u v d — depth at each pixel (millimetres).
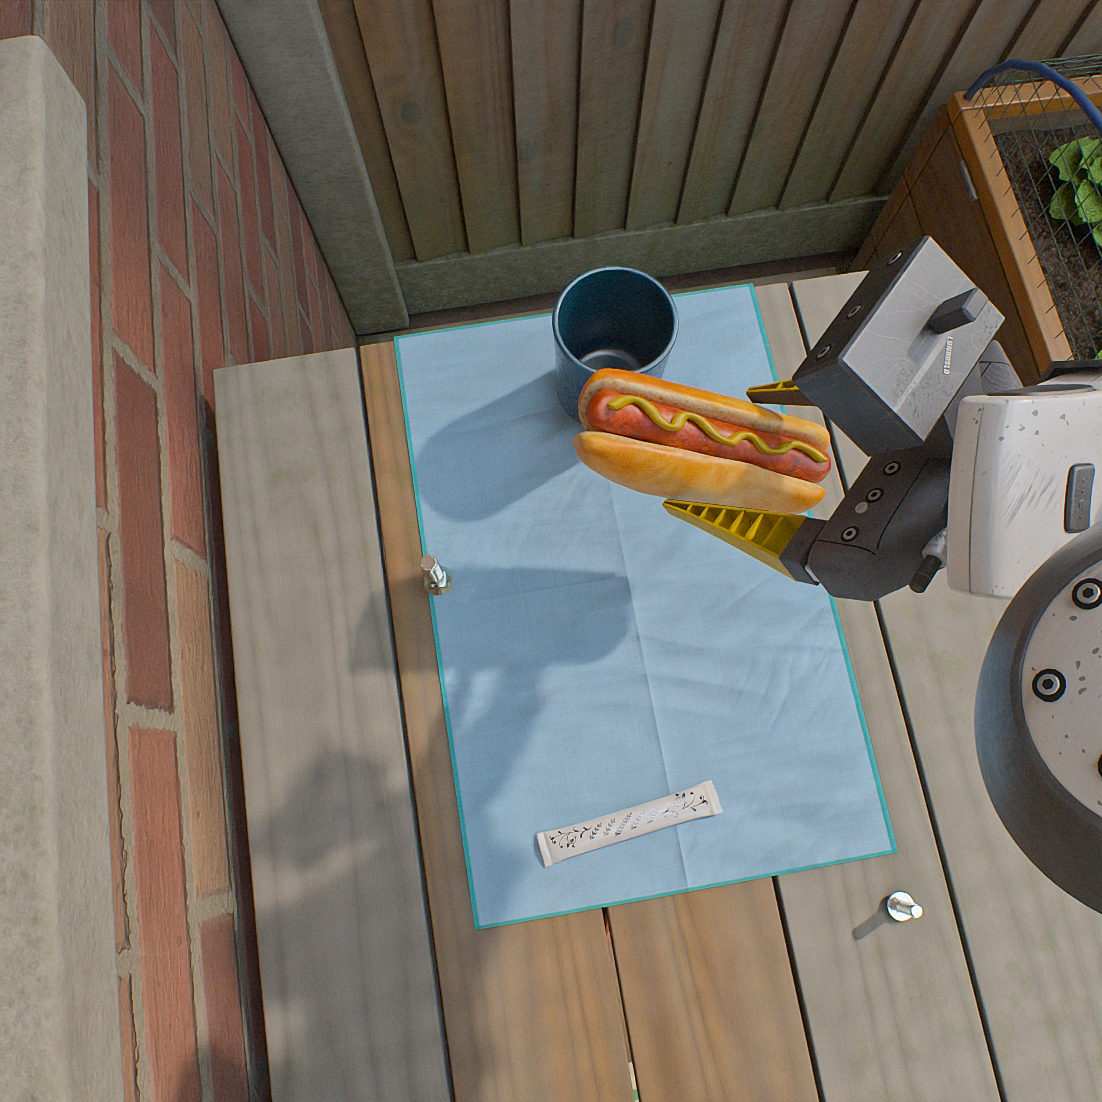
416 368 659
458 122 1188
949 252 1255
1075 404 268
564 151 1288
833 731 590
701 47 1140
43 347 370
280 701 596
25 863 313
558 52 1108
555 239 1490
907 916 556
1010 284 1124
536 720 592
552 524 627
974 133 1154
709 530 459
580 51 1109
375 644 606
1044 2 1143
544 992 549
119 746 454
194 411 657
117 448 511
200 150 781
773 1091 534
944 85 1270
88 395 405
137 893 446
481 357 661
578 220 1440
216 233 792
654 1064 538
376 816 576
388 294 1494
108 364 516
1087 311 1168
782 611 611
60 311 390
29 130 395
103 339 515
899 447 327
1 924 307
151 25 693
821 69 1213
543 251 1499
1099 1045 540
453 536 625
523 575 618
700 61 1164
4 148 392
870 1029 543
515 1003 547
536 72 1129
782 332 668
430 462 639
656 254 1565
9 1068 295
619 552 622
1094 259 1188
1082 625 183
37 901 310
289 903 562
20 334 368
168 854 490
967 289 327
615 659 603
